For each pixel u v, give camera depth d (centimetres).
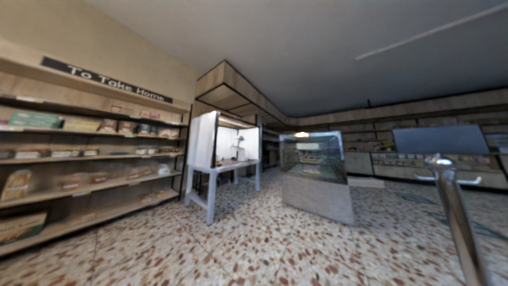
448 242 77.8
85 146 101.4
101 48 117.5
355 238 81.1
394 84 257.8
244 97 194.6
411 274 58.1
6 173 75.1
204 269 60.3
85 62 108.3
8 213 74.5
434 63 193.3
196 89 203.8
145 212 113.0
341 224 95.8
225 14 122.5
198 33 143.0
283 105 387.7
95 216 89.5
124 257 66.8
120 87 103.3
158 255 68.1
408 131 48.2
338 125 444.2
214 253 69.4
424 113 284.3
